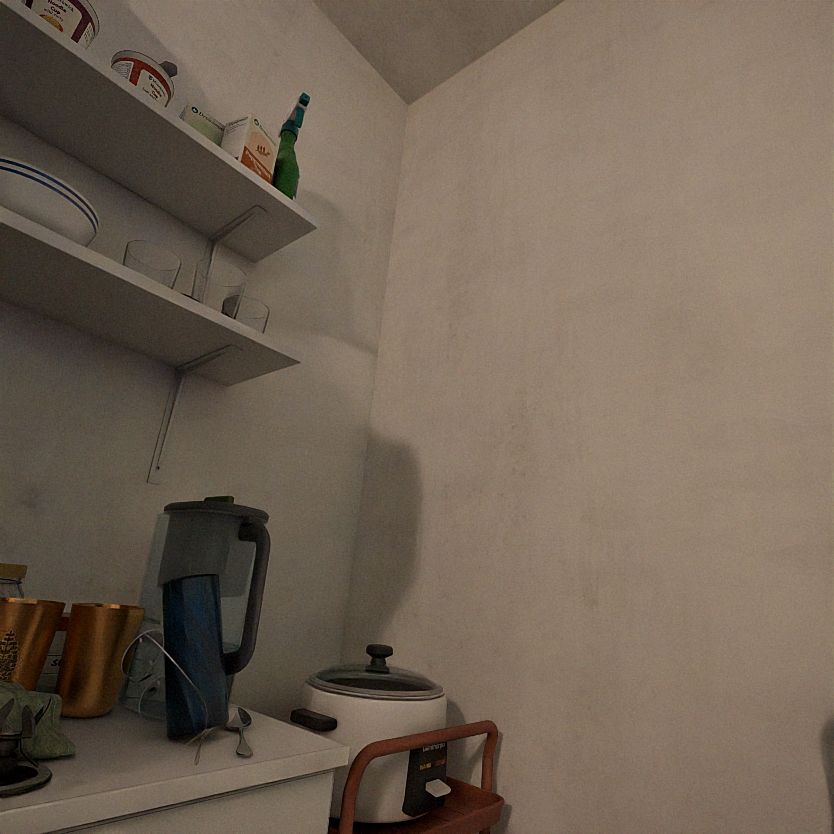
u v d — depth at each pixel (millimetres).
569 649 810
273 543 1018
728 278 823
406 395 1211
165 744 518
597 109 1098
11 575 611
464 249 1232
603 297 956
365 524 1172
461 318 1171
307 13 1299
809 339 728
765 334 765
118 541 810
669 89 998
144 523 843
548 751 786
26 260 632
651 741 706
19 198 609
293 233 968
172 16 1010
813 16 861
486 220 1213
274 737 576
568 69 1188
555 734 787
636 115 1029
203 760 483
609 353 915
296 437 1094
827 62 824
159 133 775
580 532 854
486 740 803
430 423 1137
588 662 787
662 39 1044
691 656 706
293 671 1012
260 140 902
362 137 1394
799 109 830
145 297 692
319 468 1129
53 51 666
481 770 842
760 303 782
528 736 811
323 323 1196
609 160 1039
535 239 1101
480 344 1112
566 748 771
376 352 1318
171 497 881
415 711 706
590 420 901
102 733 533
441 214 1325
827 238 751
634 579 780
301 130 1228
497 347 1080
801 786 601
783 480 699
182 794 435
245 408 1012
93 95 723
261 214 921
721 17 972
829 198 764
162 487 872
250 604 610
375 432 1241
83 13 720
